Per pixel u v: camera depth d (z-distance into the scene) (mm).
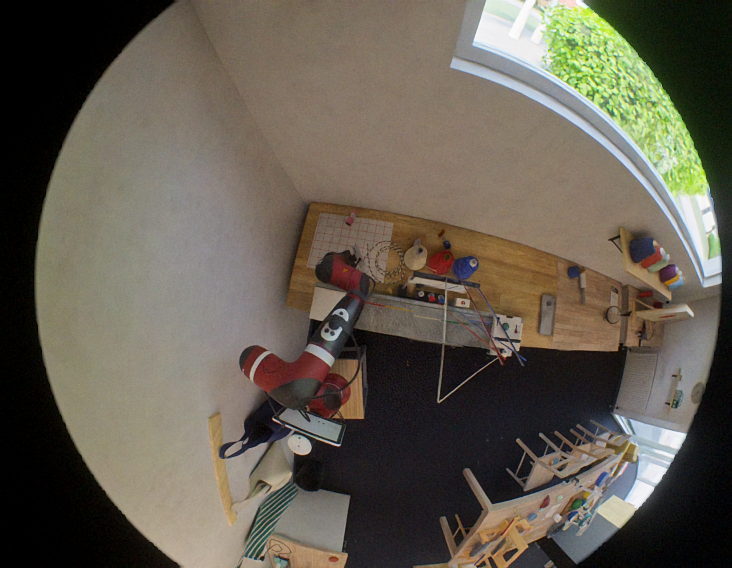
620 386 1606
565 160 458
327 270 733
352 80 410
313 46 298
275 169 805
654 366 1024
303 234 1158
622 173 345
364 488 1594
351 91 448
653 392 911
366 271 1130
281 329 1206
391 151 691
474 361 1793
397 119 536
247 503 597
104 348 179
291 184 990
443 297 1018
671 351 794
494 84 330
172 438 340
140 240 281
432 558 1320
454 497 1557
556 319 1093
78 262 113
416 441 1685
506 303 1109
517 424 1686
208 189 472
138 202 250
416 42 275
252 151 614
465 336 1028
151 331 335
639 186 327
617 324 1079
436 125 528
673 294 748
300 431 617
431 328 1034
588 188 510
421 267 1098
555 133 385
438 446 1673
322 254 1142
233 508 489
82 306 126
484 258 1144
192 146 353
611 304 1098
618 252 775
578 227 766
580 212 658
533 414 1696
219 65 282
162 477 229
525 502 882
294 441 564
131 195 224
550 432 1644
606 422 1595
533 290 1119
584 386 1715
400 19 219
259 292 905
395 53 314
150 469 199
